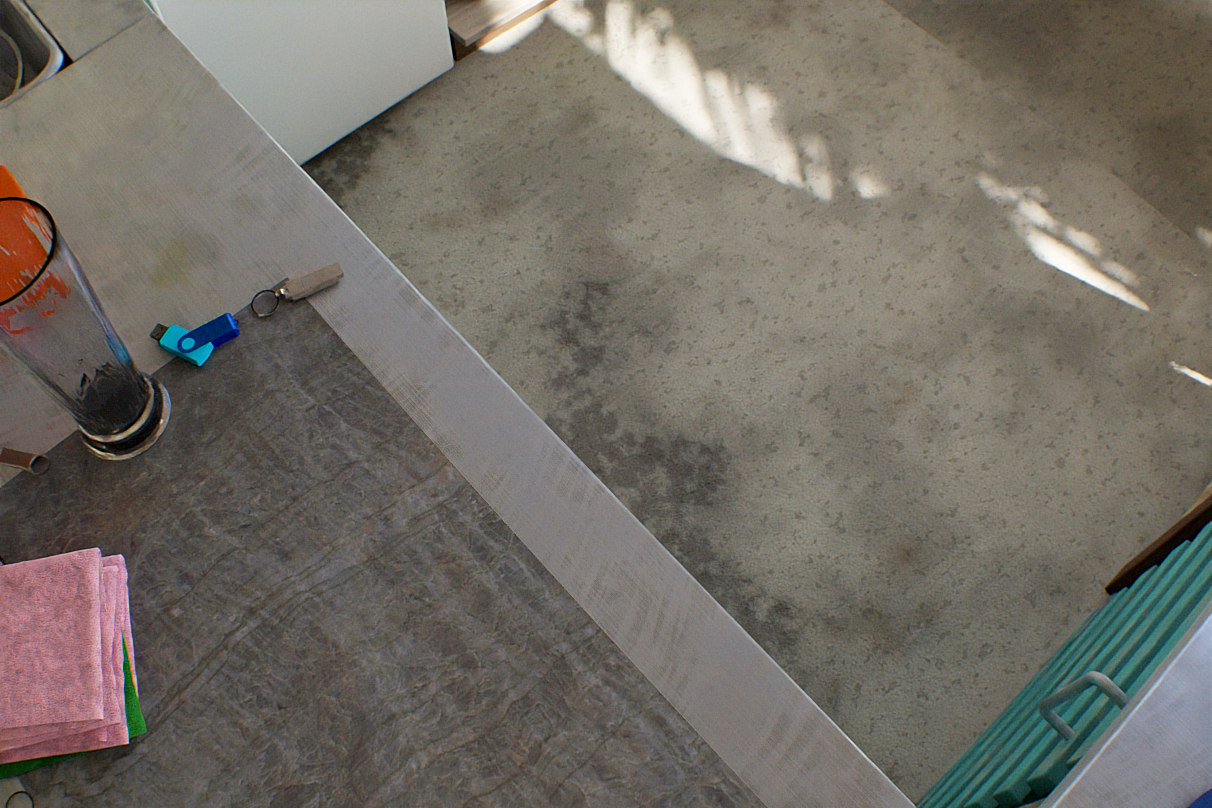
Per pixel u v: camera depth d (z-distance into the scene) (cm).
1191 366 181.9
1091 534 168.4
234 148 88.7
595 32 216.0
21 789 65.7
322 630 70.6
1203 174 201.5
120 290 82.6
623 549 73.2
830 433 176.4
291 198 86.2
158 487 75.1
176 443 76.6
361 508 74.4
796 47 214.3
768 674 69.4
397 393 78.4
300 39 173.7
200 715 68.0
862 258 191.5
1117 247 193.0
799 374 181.2
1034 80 211.5
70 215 85.9
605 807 65.7
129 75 92.8
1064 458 174.3
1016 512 170.2
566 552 73.1
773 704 68.5
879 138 203.8
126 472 75.6
